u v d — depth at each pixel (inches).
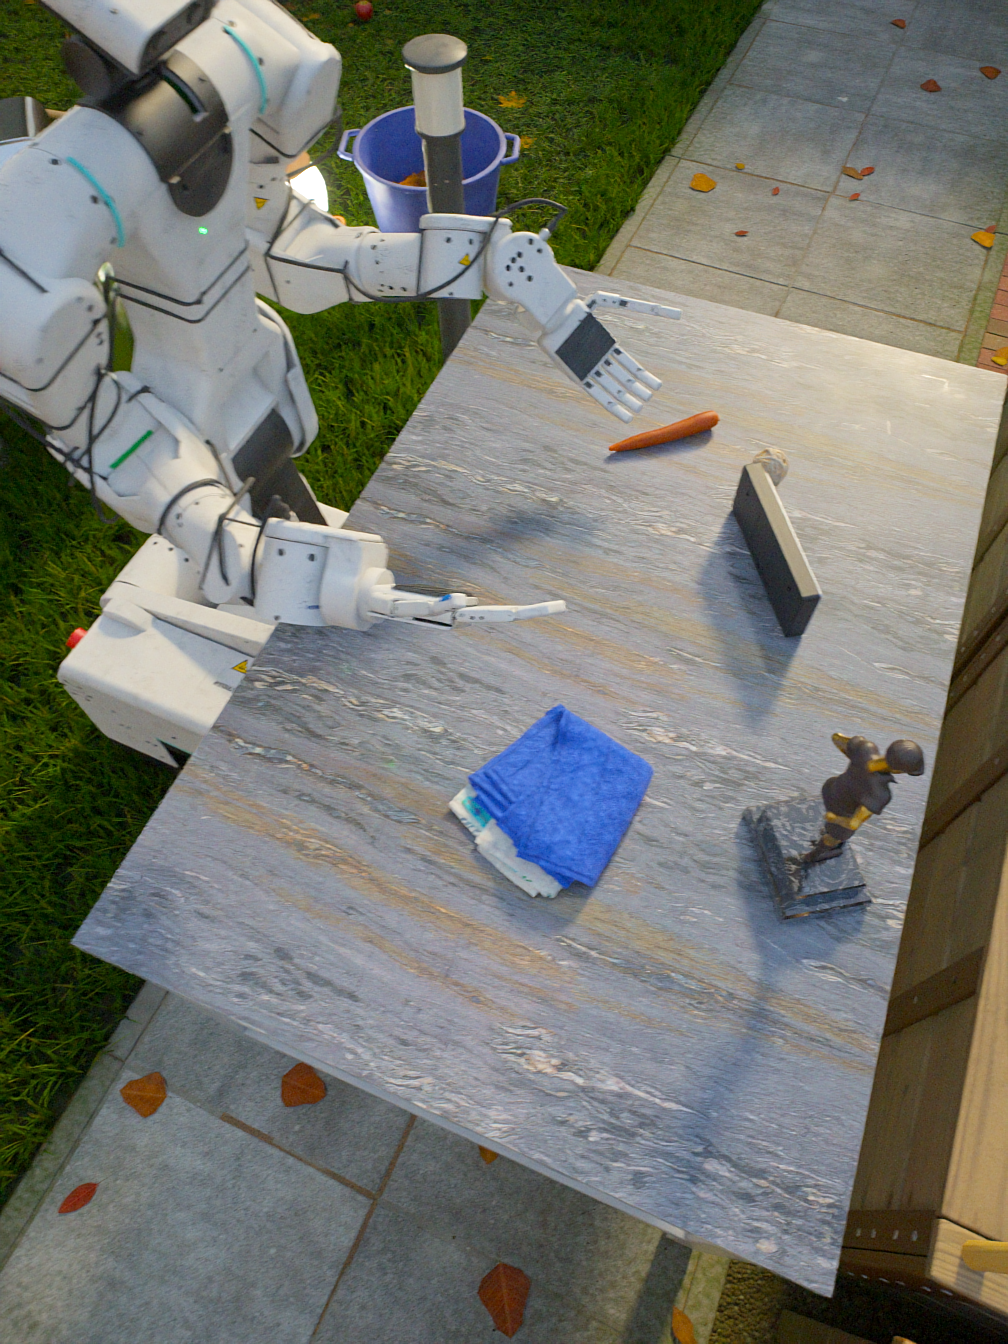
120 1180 59.30
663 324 58.85
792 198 113.31
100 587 80.49
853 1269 48.23
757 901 39.53
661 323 58.90
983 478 51.80
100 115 31.54
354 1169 59.46
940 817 60.26
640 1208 33.72
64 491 87.27
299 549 33.66
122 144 31.62
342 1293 56.06
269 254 46.81
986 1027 42.11
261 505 50.12
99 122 31.40
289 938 38.95
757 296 103.76
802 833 39.15
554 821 39.57
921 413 54.48
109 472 40.99
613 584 48.30
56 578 82.82
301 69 38.13
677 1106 35.45
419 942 38.80
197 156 34.08
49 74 128.35
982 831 52.08
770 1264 32.78
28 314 29.94
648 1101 35.55
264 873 40.43
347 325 102.08
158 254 34.81
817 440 53.46
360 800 42.16
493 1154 59.71
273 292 49.23
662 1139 34.87
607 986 37.78
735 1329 54.93
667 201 113.30
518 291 45.32
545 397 55.56
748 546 49.24
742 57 131.05
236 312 41.15
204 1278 56.52
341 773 42.88
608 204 110.67
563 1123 35.19
